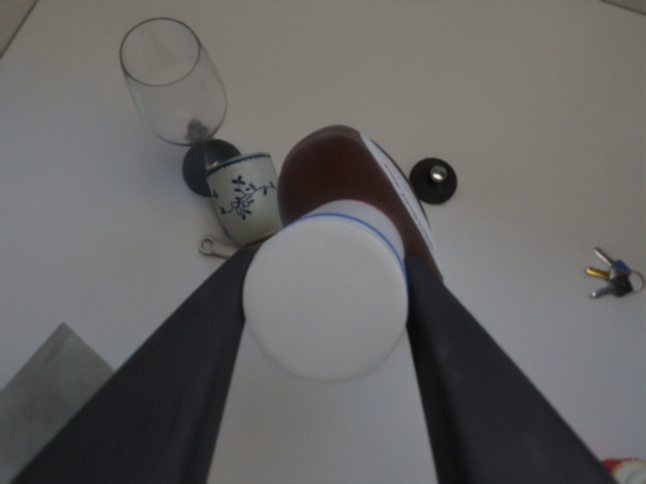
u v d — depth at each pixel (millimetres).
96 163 540
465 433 75
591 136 579
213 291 107
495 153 566
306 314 106
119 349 486
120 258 512
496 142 571
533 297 520
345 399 482
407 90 585
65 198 527
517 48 609
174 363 86
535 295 520
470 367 88
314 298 105
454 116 578
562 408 488
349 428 474
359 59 594
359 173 180
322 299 105
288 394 481
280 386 482
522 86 594
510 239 537
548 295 521
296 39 598
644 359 506
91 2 600
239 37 595
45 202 525
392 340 104
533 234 540
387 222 143
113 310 496
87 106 560
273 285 106
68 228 518
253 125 563
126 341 488
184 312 99
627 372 502
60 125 552
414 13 617
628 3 628
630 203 556
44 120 552
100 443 70
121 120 557
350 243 102
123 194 532
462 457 72
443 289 111
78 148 545
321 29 604
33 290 498
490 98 587
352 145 194
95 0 601
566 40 616
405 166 556
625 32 624
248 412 474
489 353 92
